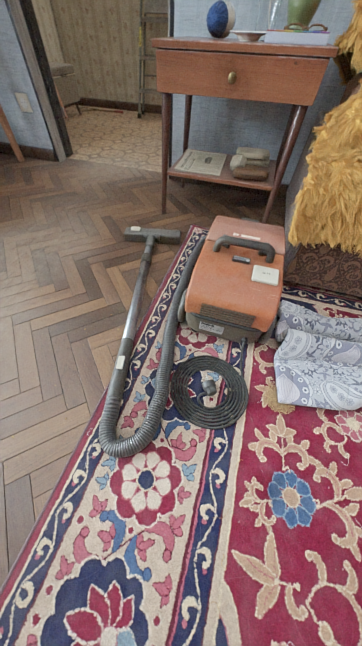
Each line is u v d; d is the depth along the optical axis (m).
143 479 0.500
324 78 0.985
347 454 0.539
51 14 2.246
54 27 2.308
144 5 1.930
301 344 0.621
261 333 0.637
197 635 0.374
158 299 0.829
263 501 0.482
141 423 0.570
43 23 2.197
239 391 0.626
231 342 0.723
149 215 1.205
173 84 0.810
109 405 0.556
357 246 0.641
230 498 0.483
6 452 0.531
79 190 1.365
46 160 1.645
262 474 0.511
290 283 0.879
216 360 0.676
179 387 0.624
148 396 0.612
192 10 0.956
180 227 1.141
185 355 0.691
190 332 0.743
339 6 0.846
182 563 0.423
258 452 0.537
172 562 0.424
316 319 0.694
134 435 0.523
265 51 0.689
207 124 1.223
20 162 1.612
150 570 0.417
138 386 0.628
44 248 1.009
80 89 2.655
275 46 0.676
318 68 0.685
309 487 0.498
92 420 0.572
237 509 0.473
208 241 0.668
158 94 2.241
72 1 2.159
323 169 0.560
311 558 0.431
